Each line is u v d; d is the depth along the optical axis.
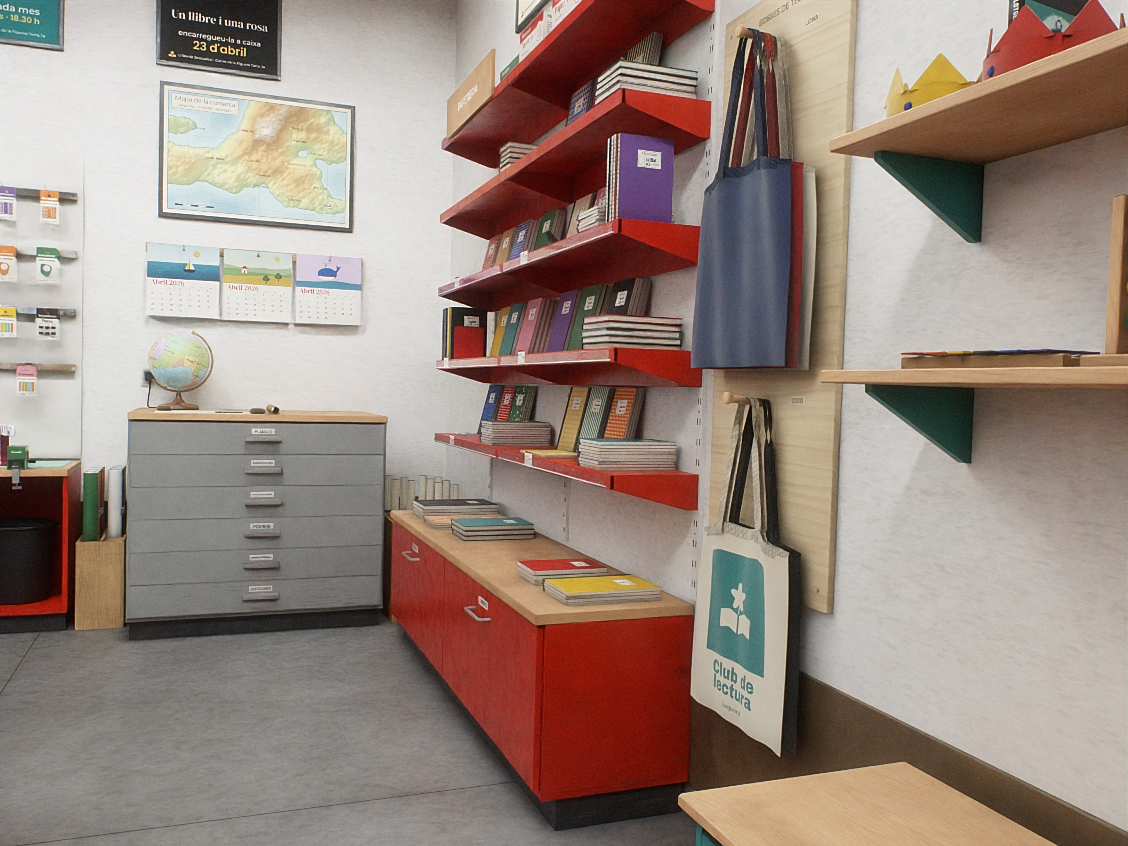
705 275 2.080
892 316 1.663
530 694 2.194
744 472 2.036
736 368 1.999
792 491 1.908
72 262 4.073
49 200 3.962
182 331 4.258
